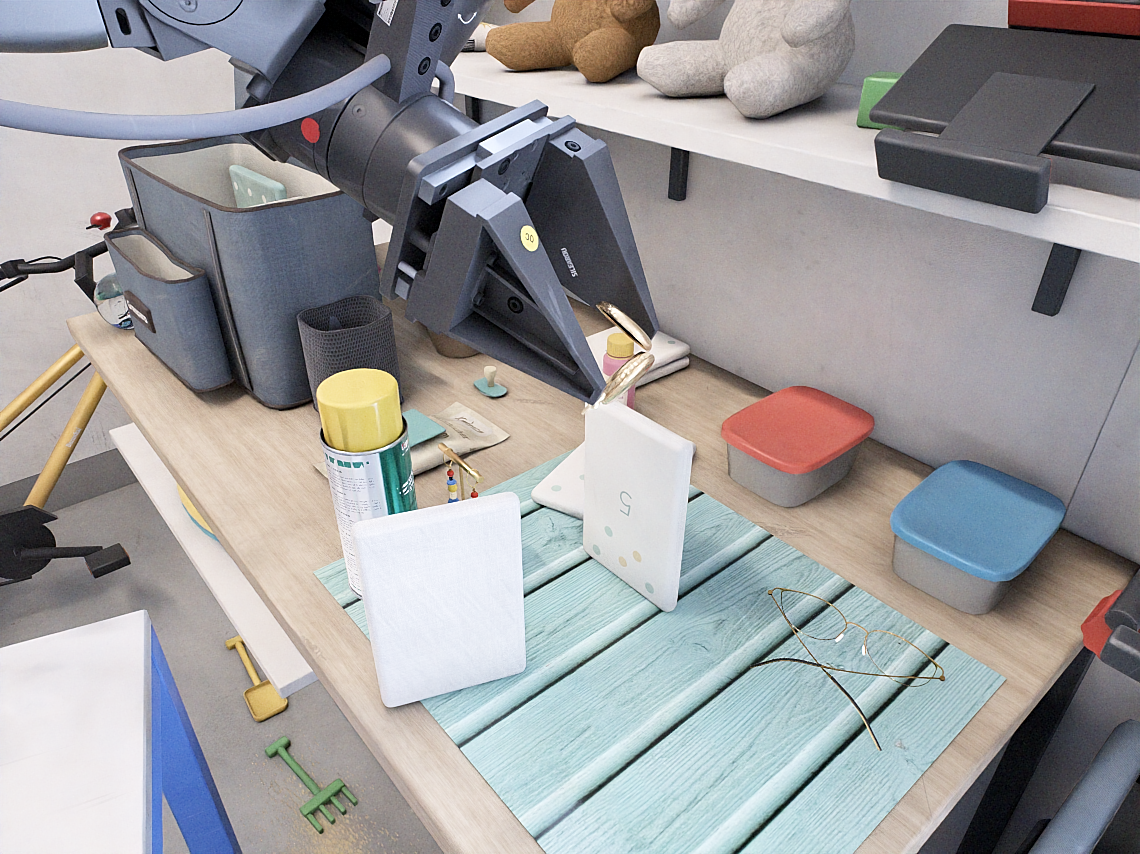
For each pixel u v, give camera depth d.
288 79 0.349
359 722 0.577
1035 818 0.914
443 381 1.002
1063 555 0.731
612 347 0.866
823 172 0.536
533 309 0.348
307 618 0.658
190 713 1.525
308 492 0.804
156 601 1.776
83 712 0.539
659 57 0.673
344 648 0.630
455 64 0.868
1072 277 0.687
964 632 0.650
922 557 0.727
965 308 0.769
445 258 0.327
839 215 0.838
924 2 0.702
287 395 0.929
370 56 0.339
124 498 2.094
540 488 0.783
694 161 0.962
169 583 1.825
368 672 0.610
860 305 0.856
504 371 1.026
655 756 0.549
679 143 0.623
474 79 0.797
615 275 0.385
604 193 0.370
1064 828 0.614
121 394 0.971
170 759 0.666
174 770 0.673
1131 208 0.432
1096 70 0.472
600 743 0.557
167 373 1.015
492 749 0.552
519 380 1.006
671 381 1.006
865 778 0.536
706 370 1.032
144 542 1.946
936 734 0.565
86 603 1.770
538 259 0.327
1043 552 0.734
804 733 0.565
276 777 1.411
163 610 1.753
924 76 0.528
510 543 0.532
